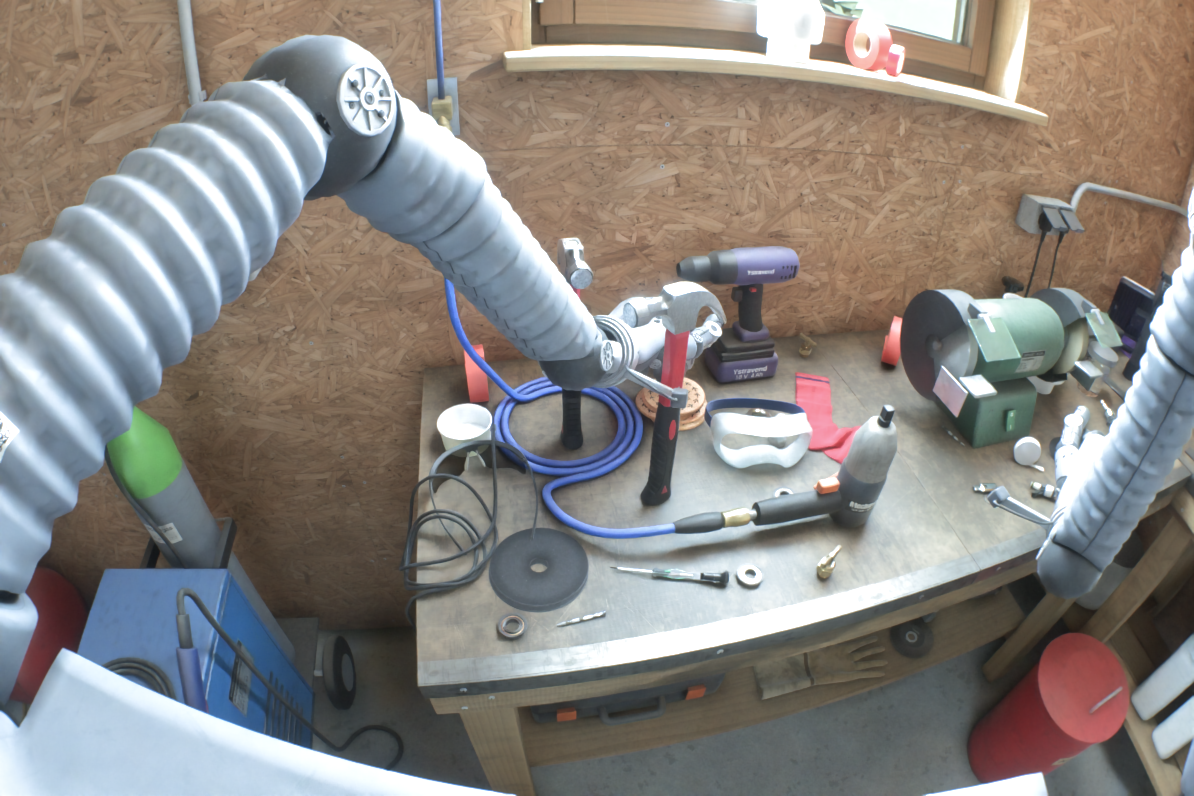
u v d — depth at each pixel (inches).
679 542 30.83
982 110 34.39
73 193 29.67
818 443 36.28
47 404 6.92
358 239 36.63
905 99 36.11
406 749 51.40
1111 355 38.30
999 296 46.90
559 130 34.80
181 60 27.15
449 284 32.19
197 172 9.33
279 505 48.95
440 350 42.64
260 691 37.89
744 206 39.74
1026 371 33.78
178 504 37.40
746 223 40.55
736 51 35.47
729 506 32.80
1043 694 37.45
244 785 5.18
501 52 31.34
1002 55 36.43
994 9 35.42
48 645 37.83
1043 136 38.81
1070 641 40.82
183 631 27.20
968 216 42.77
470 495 33.41
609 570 29.43
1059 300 34.73
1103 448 16.78
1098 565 17.72
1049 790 41.08
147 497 35.22
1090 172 41.47
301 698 45.72
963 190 41.21
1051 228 41.04
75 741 5.00
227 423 42.97
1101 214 44.61
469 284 19.76
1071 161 40.56
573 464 34.94
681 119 35.46
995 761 42.28
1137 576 38.97
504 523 31.83
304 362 41.16
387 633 62.36
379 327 40.67
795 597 27.77
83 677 5.80
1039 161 40.27
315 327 39.71
